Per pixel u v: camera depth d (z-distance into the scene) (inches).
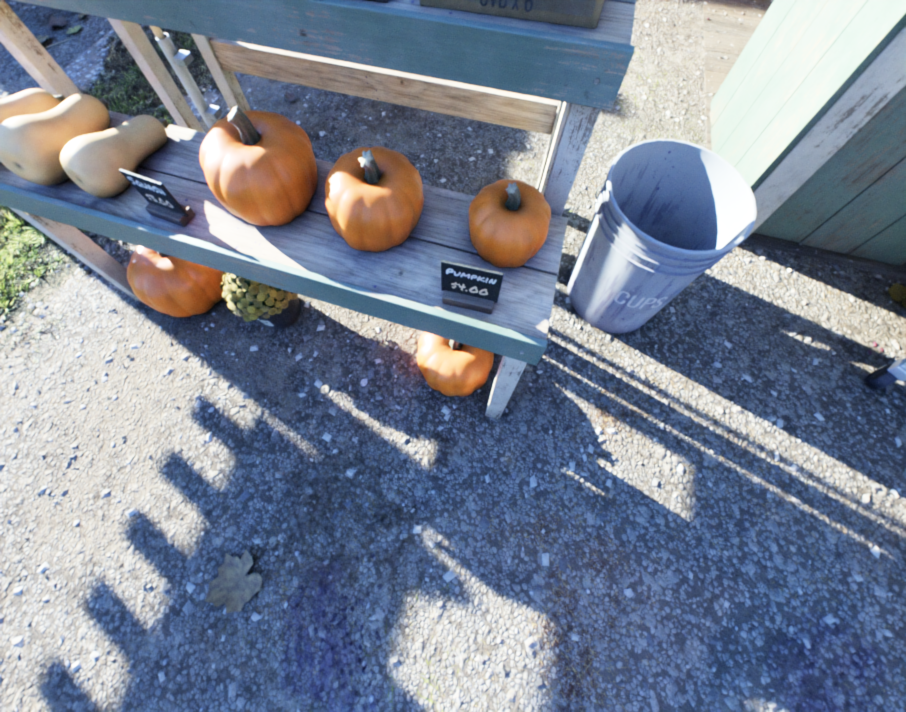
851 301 41.79
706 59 61.00
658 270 30.44
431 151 53.69
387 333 41.65
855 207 38.49
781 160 36.70
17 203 27.59
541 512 33.69
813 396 37.44
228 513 34.34
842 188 37.43
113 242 48.12
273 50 42.49
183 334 42.27
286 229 24.71
